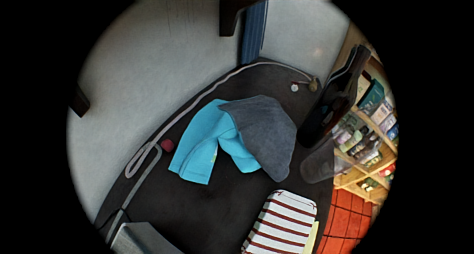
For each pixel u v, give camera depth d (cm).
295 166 24.6
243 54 48.3
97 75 8.6
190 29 21.8
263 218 15.8
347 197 78.0
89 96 8.6
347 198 77.2
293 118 34.2
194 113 33.6
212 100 37.5
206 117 32.2
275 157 22.0
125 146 21.1
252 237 14.4
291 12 37.6
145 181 20.5
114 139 17.4
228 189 21.5
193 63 31.1
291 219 15.4
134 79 17.1
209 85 43.5
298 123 33.1
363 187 68.2
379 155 36.3
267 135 24.2
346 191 82.8
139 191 18.9
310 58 56.6
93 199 11.1
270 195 19.7
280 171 20.5
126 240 6.0
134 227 9.6
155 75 21.8
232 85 43.9
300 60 62.1
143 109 23.1
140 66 16.8
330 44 39.9
